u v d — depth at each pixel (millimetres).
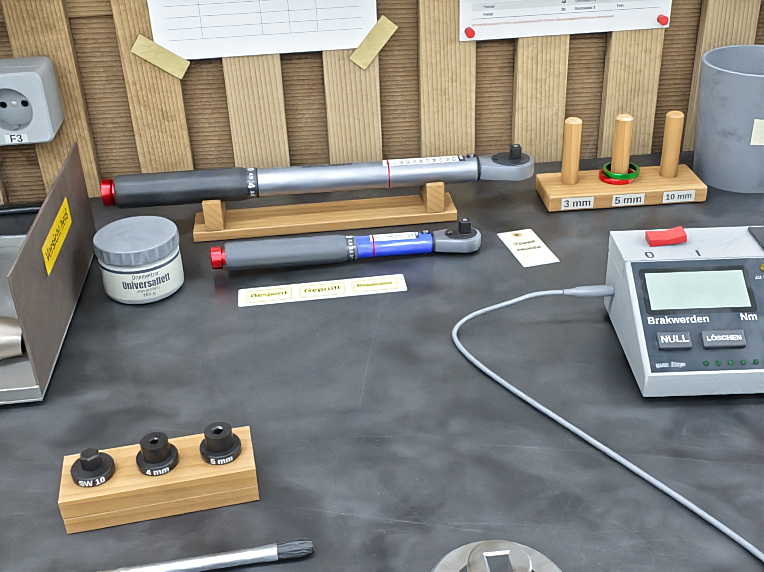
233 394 622
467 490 533
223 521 518
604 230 815
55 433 592
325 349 666
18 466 565
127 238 725
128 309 725
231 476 518
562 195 845
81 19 857
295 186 817
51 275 663
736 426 574
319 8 858
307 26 865
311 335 683
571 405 598
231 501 527
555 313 697
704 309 609
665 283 620
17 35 840
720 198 865
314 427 588
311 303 723
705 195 855
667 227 816
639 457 552
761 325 602
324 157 952
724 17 909
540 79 918
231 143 933
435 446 568
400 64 913
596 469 544
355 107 910
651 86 936
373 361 650
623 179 858
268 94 894
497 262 771
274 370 645
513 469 547
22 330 591
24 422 603
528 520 510
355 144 929
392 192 903
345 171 819
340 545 499
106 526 516
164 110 890
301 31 867
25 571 491
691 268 625
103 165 929
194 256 800
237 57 873
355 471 550
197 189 805
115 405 616
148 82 875
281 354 662
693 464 545
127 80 872
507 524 508
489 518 512
